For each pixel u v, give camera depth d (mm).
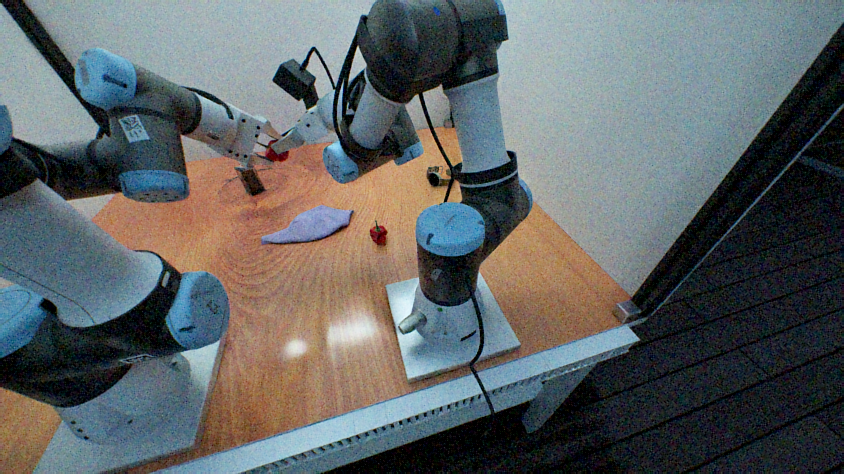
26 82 673
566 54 560
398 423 410
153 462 366
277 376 444
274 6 808
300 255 641
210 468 362
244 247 665
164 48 800
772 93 303
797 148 288
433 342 458
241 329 506
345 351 471
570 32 539
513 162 393
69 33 731
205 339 315
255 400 418
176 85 368
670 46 386
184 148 973
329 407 409
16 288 294
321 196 817
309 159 992
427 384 429
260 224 728
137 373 364
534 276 579
